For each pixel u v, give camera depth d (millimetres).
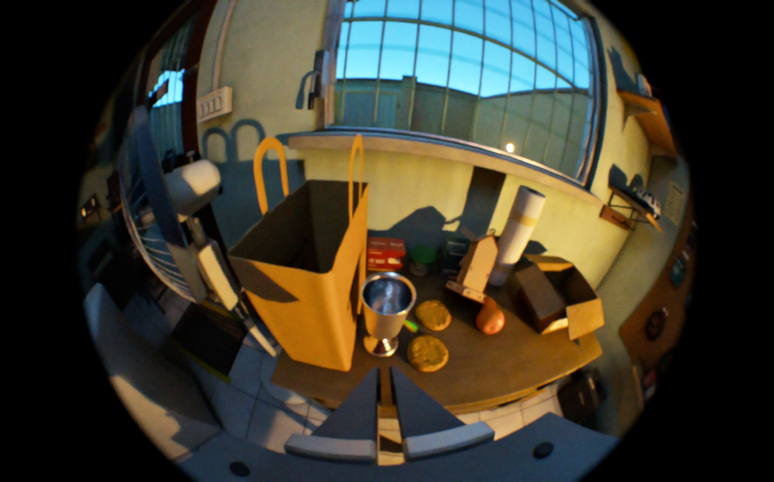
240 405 555
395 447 545
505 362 318
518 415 604
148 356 222
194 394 393
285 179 268
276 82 358
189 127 389
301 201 340
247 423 482
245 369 752
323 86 382
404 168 495
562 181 399
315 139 403
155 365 238
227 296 392
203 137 423
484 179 491
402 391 88
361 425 55
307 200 369
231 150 463
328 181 358
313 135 407
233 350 820
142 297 730
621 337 400
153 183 97
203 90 319
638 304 339
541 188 480
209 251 326
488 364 320
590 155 398
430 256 531
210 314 965
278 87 367
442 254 541
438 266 569
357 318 393
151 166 89
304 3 207
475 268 422
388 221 588
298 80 361
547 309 328
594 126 335
